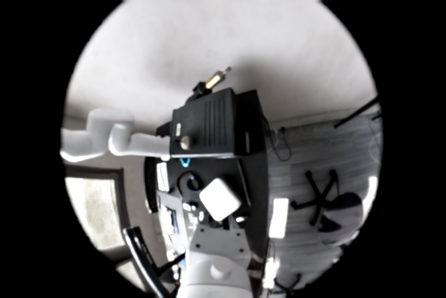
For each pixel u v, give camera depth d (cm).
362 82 18.4
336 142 60.9
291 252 58.5
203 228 13.2
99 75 17.8
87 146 13.8
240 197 30.8
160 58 23.9
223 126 20.4
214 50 25.0
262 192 27.9
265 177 28.3
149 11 9.5
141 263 11.7
